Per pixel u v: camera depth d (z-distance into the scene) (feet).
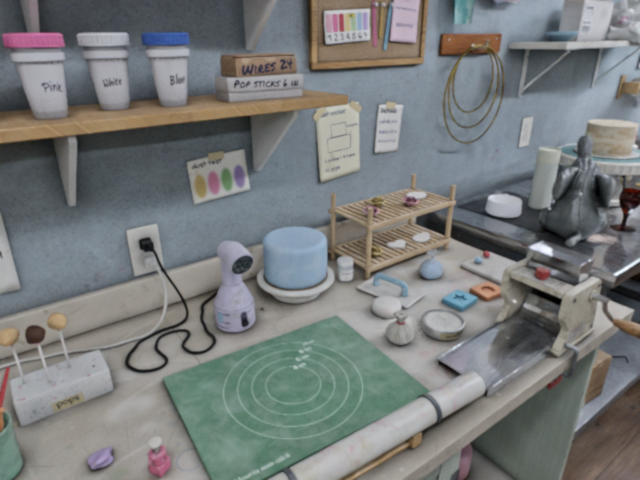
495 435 4.904
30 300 3.148
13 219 2.935
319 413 2.574
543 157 4.973
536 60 5.688
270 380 2.828
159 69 2.698
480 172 5.749
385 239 4.572
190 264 3.749
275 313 3.577
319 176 4.274
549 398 4.258
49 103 2.381
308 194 4.266
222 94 3.042
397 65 4.399
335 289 3.906
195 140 3.470
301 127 3.987
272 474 2.225
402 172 4.916
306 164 4.143
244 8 3.343
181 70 2.740
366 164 4.573
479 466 4.984
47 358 3.104
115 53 2.557
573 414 4.098
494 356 2.981
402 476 2.236
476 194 5.850
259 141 3.638
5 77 2.681
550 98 6.146
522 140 6.038
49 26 2.726
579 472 5.574
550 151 4.913
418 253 4.336
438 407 2.405
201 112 2.686
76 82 2.898
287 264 3.508
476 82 5.156
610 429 6.174
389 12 4.093
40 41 2.242
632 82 7.036
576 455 5.799
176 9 3.102
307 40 3.753
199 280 3.801
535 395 4.374
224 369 2.927
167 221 3.544
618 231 4.598
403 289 3.703
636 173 4.956
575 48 4.878
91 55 2.531
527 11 5.283
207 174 3.604
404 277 4.086
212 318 3.524
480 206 5.307
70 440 2.464
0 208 2.874
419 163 5.029
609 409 6.503
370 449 2.188
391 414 2.356
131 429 2.528
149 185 3.374
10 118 2.462
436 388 2.552
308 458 2.123
